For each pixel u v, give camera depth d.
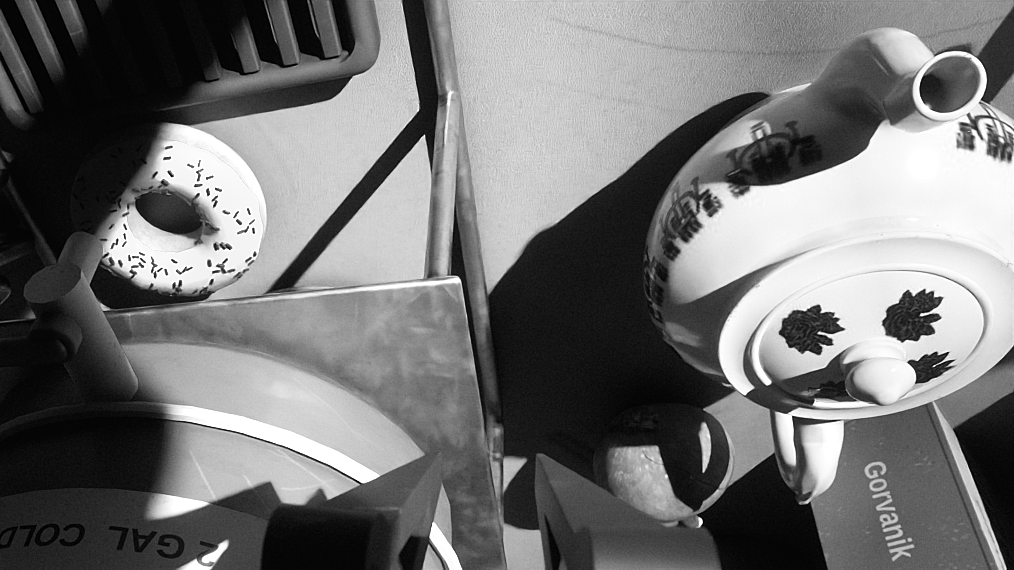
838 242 0.344
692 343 0.413
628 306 0.518
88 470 0.341
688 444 0.519
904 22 0.385
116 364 0.352
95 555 0.313
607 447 0.545
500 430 0.573
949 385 0.378
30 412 0.385
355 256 0.531
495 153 0.466
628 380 0.558
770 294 0.363
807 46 0.399
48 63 0.457
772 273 0.358
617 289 0.512
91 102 0.471
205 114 0.483
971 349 0.360
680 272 0.394
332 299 0.359
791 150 0.356
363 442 0.369
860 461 0.527
